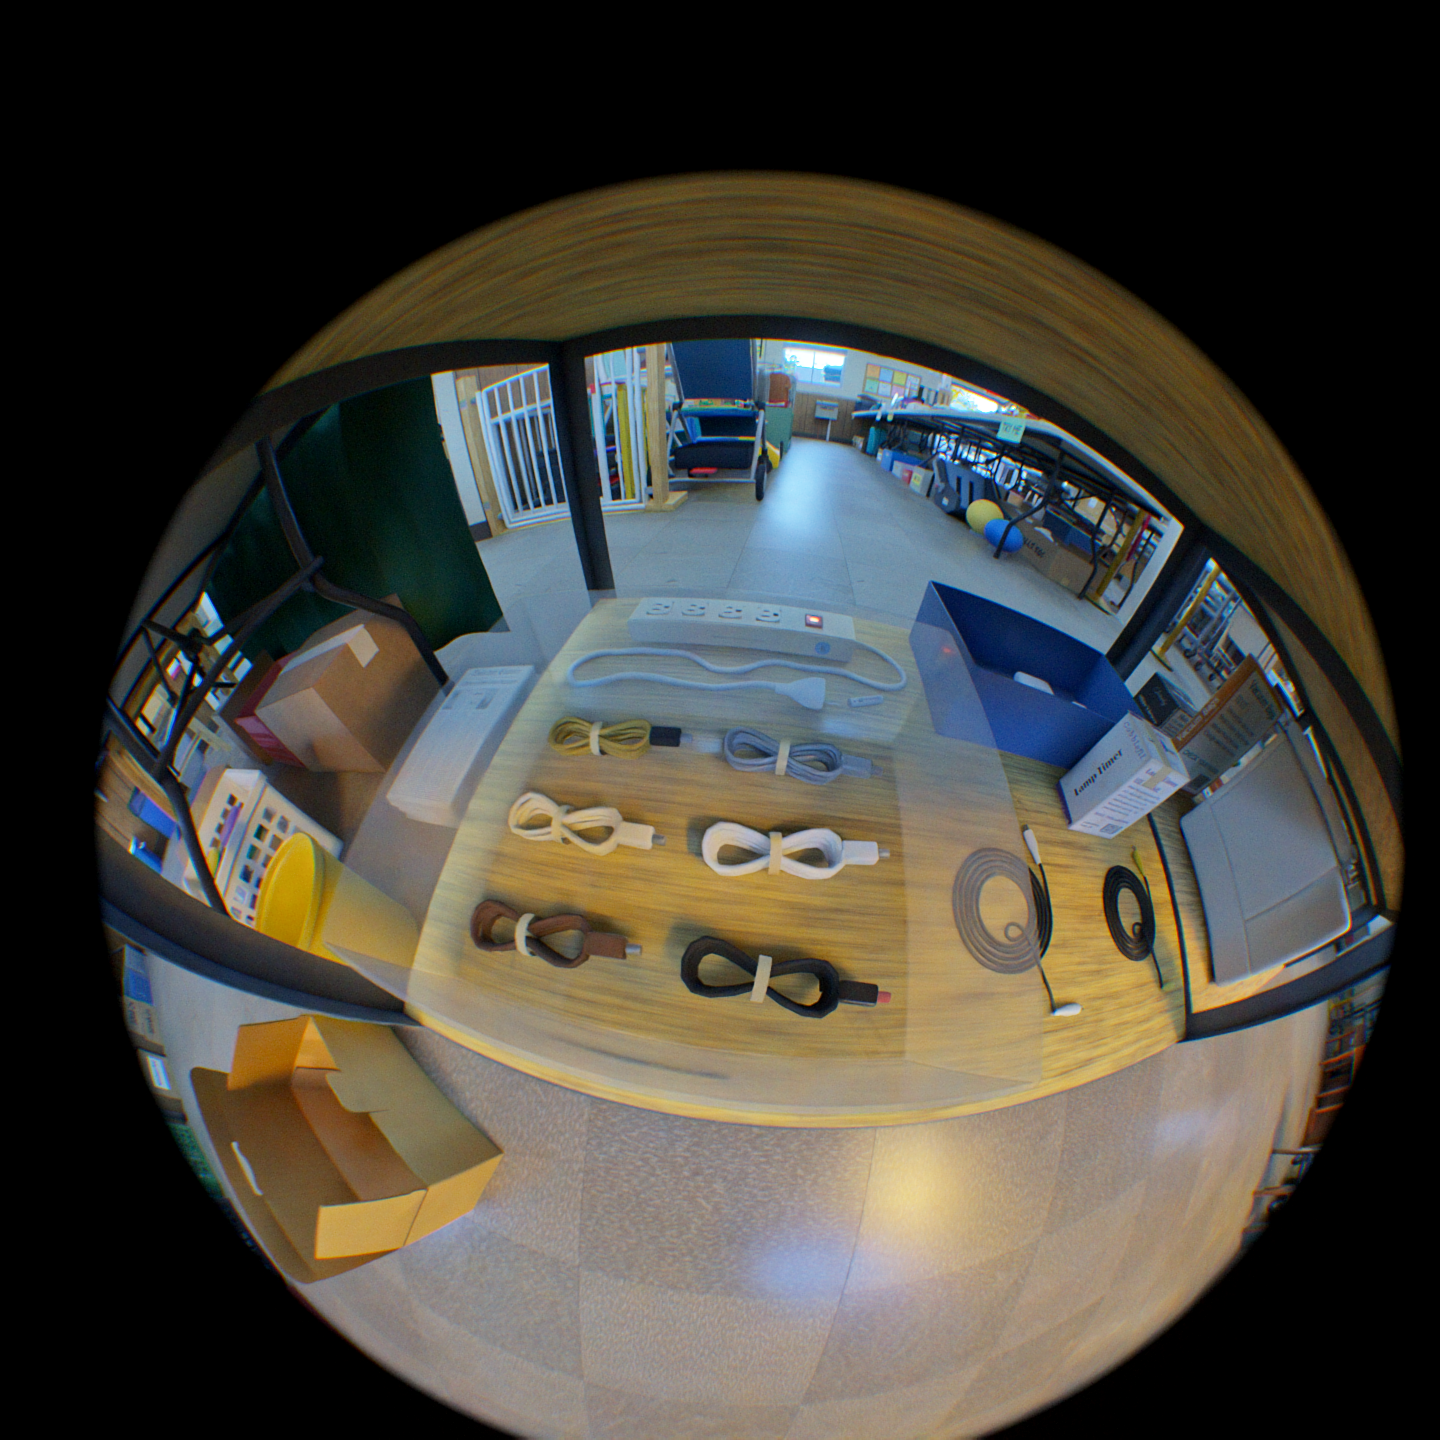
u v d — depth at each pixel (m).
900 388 3.237
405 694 0.494
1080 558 1.153
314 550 0.267
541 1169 0.250
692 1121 0.301
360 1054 0.200
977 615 0.402
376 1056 0.222
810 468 1.945
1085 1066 0.204
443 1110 0.242
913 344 0.128
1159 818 0.351
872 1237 0.227
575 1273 0.177
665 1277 0.193
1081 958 0.256
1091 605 1.213
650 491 1.057
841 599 0.768
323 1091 0.161
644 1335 0.129
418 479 0.254
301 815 0.304
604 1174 0.259
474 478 0.838
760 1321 0.158
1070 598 1.162
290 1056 0.128
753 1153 0.286
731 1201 0.256
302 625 0.397
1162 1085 0.260
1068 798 0.329
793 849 0.288
